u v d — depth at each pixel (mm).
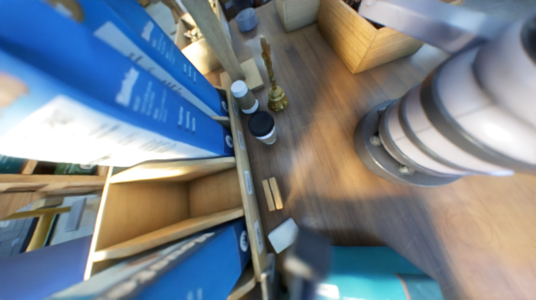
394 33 244
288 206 280
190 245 151
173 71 186
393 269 154
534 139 79
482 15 113
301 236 71
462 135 107
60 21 80
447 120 113
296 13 418
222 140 272
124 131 120
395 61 320
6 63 58
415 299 130
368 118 250
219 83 483
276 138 341
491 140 94
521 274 158
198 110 218
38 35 74
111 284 94
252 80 413
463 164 126
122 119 108
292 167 305
